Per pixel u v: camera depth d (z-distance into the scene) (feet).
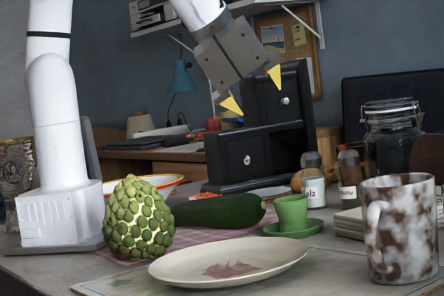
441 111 6.873
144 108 13.131
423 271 2.327
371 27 8.078
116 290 2.798
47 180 3.804
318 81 8.958
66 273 3.234
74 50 15.585
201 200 3.778
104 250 3.606
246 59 4.170
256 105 4.912
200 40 4.099
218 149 4.804
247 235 3.528
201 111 11.480
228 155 4.809
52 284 3.063
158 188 4.489
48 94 3.742
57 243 3.689
